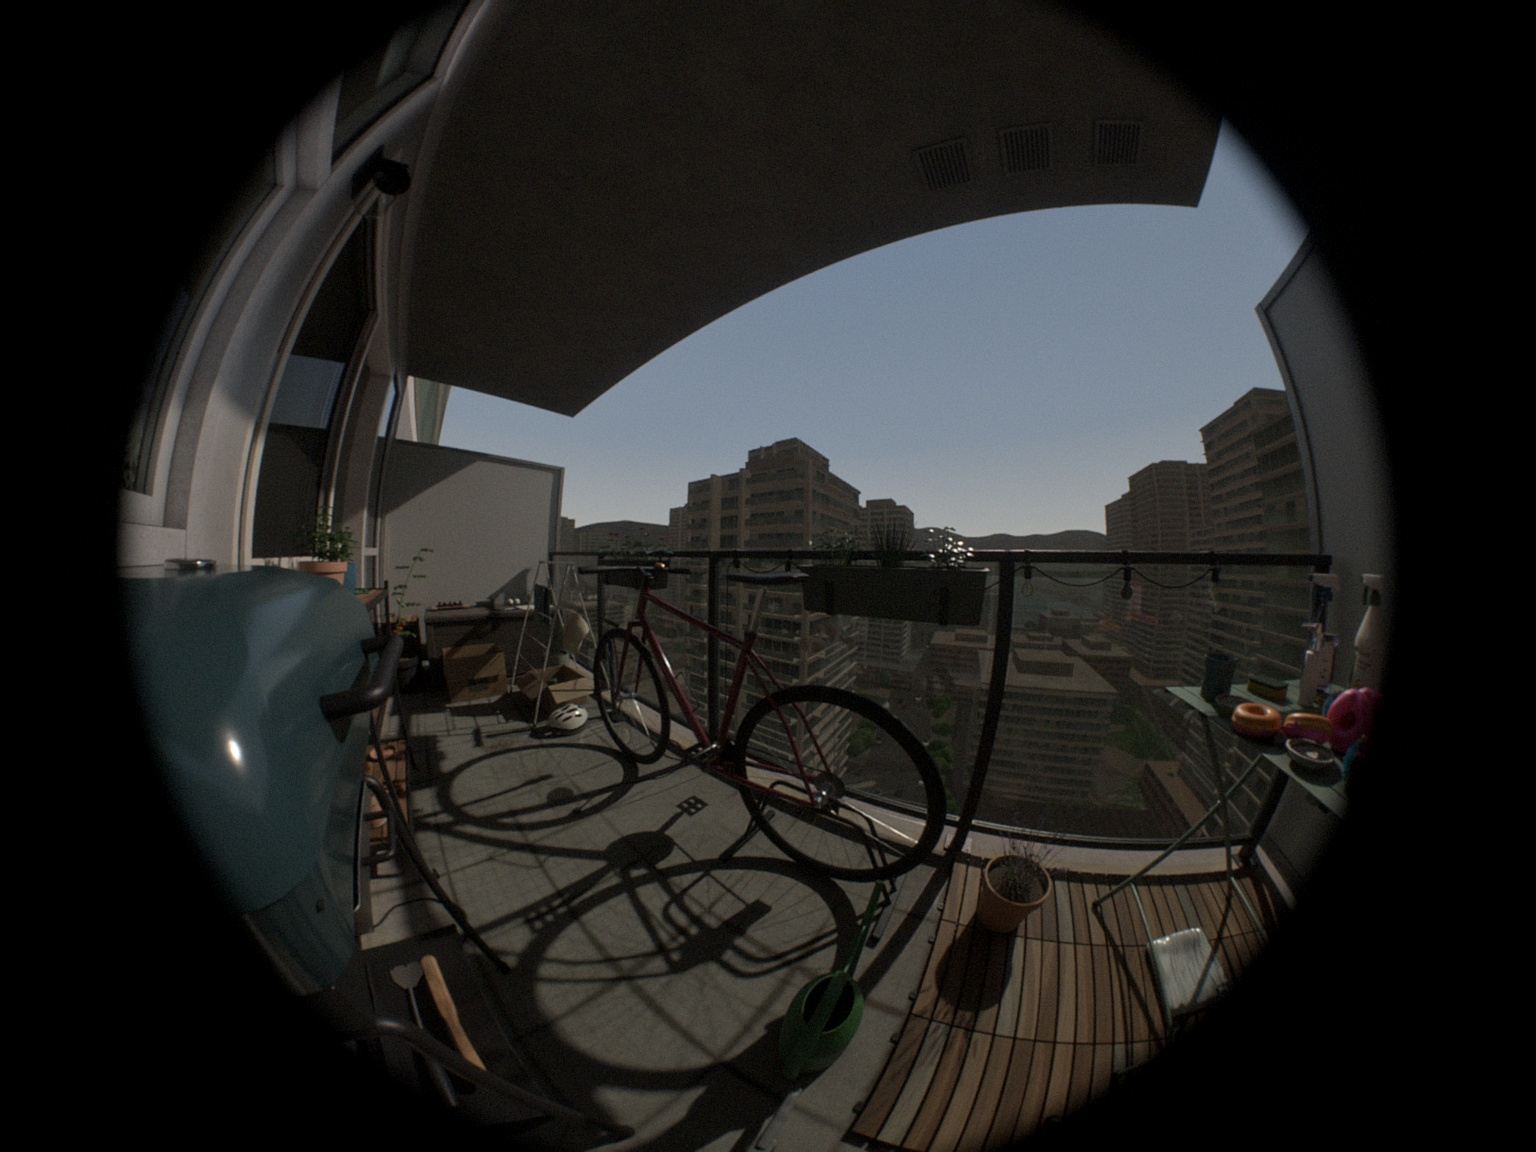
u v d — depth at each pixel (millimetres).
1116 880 381
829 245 1180
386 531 1713
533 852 701
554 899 553
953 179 686
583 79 317
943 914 523
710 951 486
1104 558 622
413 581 1908
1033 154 441
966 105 368
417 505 1923
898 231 1031
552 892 574
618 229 1039
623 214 959
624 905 595
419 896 362
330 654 138
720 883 723
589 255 1164
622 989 341
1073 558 678
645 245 1163
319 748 80
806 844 897
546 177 674
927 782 620
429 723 1234
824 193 889
